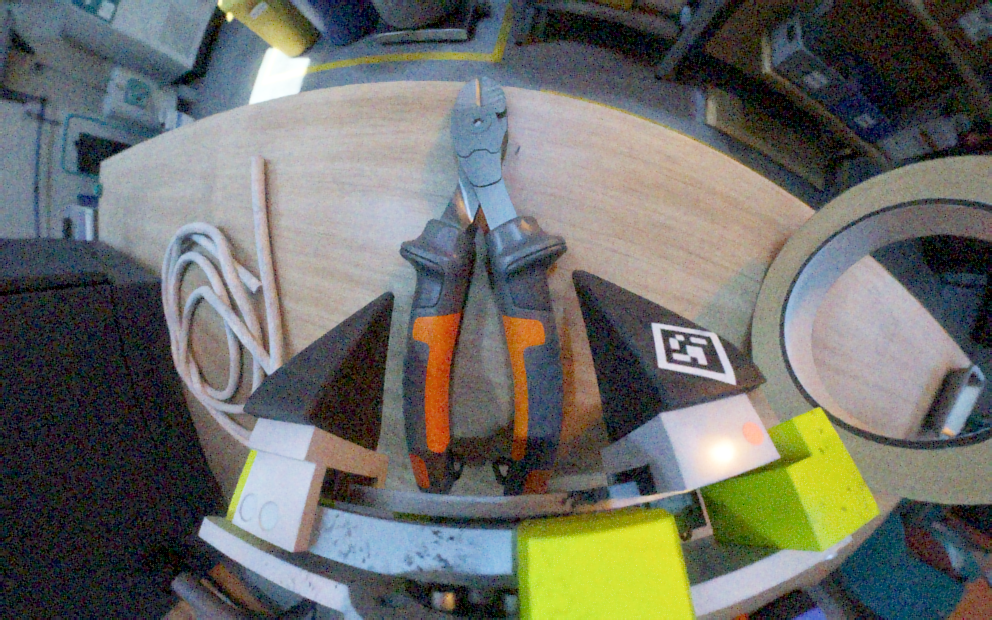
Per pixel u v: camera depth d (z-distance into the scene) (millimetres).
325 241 105
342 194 99
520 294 74
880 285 53
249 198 108
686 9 533
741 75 566
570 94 767
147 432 132
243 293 111
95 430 83
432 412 84
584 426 102
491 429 110
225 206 113
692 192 74
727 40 407
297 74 904
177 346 146
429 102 84
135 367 123
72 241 111
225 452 180
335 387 53
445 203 93
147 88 675
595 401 99
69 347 67
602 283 71
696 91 649
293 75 908
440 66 816
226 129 102
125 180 142
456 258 75
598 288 68
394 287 103
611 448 56
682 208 77
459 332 103
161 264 143
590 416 101
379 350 77
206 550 178
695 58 575
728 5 302
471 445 114
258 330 120
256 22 572
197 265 129
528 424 77
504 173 86
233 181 108
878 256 523
